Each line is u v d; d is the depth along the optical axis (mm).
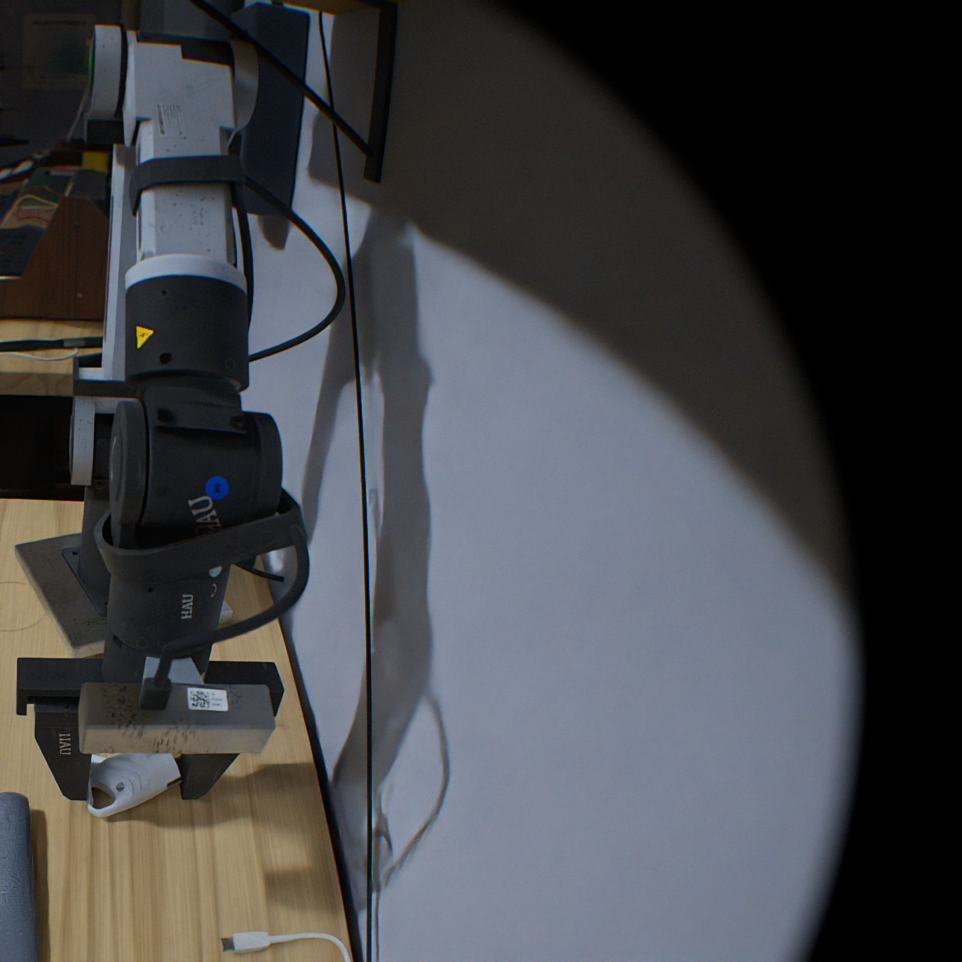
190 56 284
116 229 409
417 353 360
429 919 334
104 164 1936
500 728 287
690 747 161
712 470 146
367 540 428
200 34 652
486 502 300
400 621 402
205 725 333
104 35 279
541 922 235
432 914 331
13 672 552
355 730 466
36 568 621
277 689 407
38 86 3386
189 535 352
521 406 261
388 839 399
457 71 235
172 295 290
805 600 109
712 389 139
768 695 125
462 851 311
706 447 148
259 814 468
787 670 117
